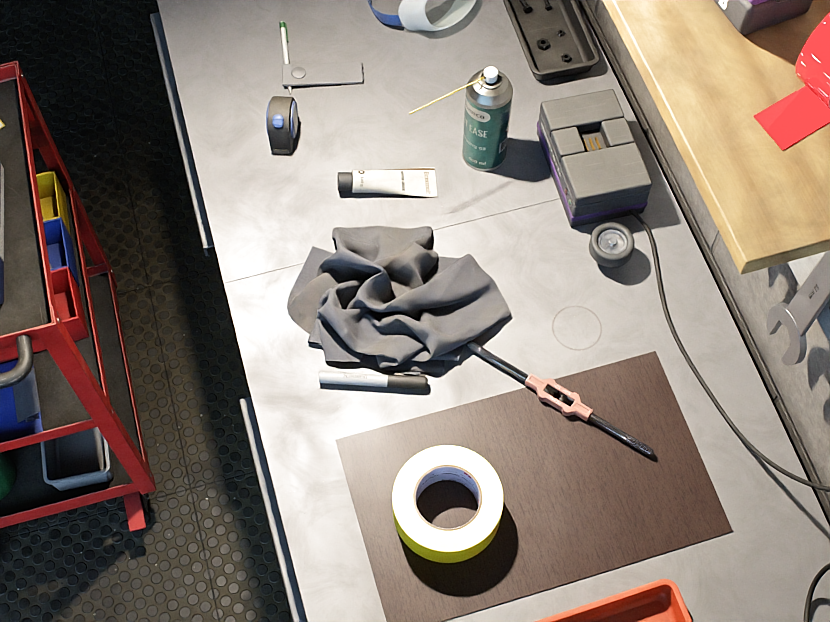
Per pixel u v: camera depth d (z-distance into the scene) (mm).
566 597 1327
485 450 1415
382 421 1436
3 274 1651
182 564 2255
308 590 1332
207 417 2409
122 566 2252
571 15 1746
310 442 1422
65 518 2299
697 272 1541
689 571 1341
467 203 1595
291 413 1441
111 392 2262
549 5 1757
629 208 1562
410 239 1560
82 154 2742
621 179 1524
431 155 1635
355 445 1419
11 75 1829
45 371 1942
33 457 2194
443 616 1315
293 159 1631
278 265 1546
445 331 1472
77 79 2856
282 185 1610
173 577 2242
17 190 1727
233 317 1508
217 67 1715
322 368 1472
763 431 1428
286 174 1619
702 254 1585
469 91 1501
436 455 1361
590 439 1422
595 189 1516
